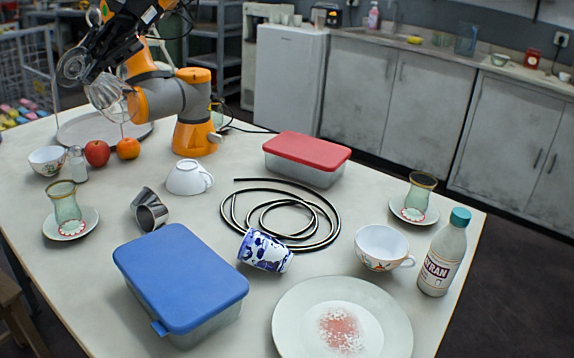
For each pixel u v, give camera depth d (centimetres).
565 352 117.1
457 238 49.3
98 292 51.1
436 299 53.8
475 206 215.2
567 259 169.5
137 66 77.7
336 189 82.0
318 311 51.0
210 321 48.8
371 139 247.0
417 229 70.2
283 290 55.0
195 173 76.8
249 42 303.5
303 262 60.7
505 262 168.5
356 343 46.1
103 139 97.5
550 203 181.1
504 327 131.8
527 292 149.1
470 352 122.2
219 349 44.9
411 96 217.8
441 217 74.2
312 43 237.4
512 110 179.6
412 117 222.4
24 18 582.3
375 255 61.5
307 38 238.3
